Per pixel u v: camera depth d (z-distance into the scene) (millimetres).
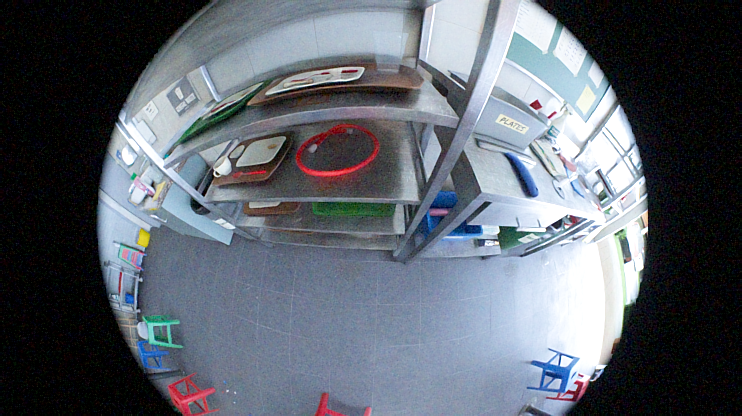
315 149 518
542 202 251
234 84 350
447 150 260
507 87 348
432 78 410
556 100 259
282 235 928
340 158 504
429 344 805
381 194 438
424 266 1048
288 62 344
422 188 1094
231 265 1003
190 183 625
